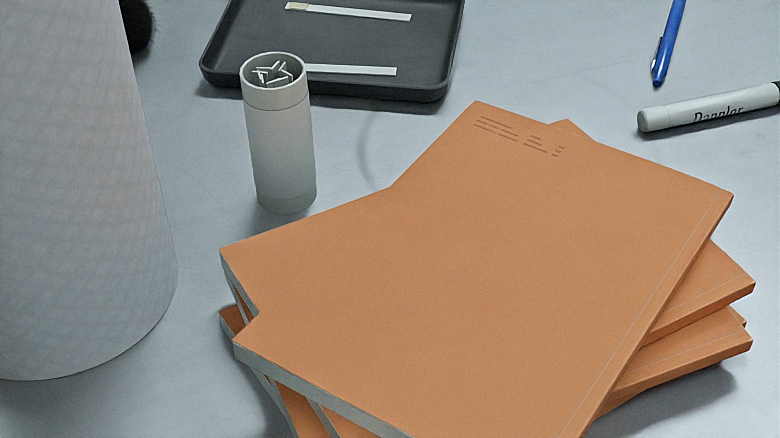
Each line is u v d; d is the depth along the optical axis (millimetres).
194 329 533
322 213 541
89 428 490
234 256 517
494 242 505
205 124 654
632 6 742
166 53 711
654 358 483
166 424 491
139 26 691
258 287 502
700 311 491
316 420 460
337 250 504
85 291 485
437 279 488
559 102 663
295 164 571
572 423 428
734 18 728
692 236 507
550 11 739
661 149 628
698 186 532
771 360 511
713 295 495
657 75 670
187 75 692
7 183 430
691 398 496
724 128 641
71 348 502
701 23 724
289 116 549
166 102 671
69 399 503
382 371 448
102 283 489
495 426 426
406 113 658
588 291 480
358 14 732
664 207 521
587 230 509
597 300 476
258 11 739
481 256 498
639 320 468
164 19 742
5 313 478
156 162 629
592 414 431
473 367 448
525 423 427
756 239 571
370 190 607
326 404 447
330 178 615
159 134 648
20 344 493
